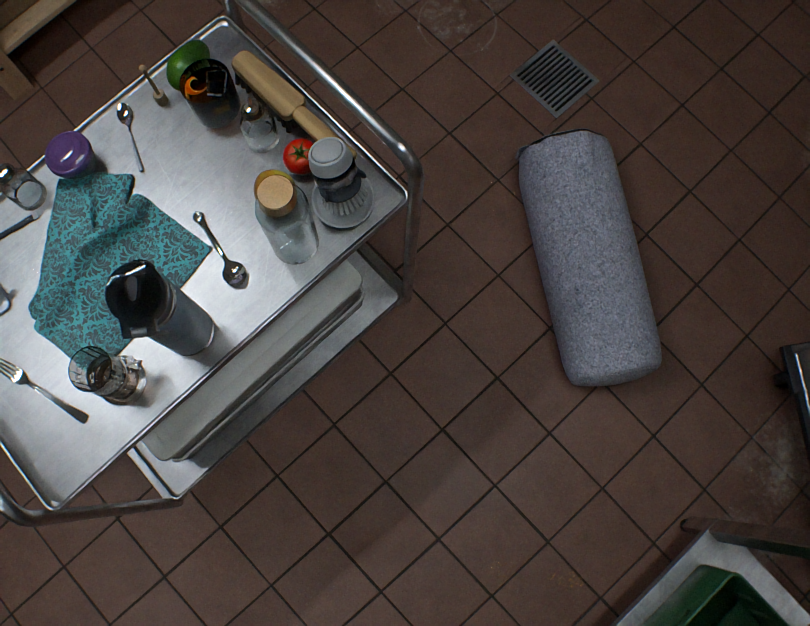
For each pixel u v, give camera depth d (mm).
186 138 1152
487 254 1977
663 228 1988
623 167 2030
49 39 2161
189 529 1826
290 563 1804
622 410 1877
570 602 1770
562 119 2066
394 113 2077
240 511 1836
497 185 2021
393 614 1772
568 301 1788
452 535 1815
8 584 1796
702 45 2121
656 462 1846
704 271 1958
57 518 1034
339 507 1833
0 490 931
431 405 1888
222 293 1093
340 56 2122
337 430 1878
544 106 2075
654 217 1995
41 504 1843
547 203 1846
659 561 1788
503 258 1974
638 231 1986
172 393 1060
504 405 1886
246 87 1148
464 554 1804
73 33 2163
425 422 1879
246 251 1107
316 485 1847
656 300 1942
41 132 2087
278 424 1883
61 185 1117
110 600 1787
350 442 1872
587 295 1758
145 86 1176
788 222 1987
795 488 1820
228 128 1155
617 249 1777
